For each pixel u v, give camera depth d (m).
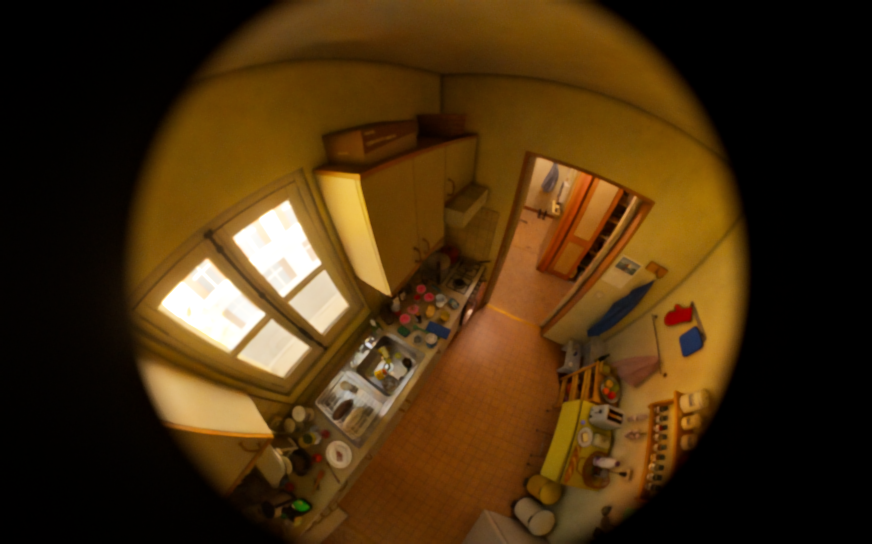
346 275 1.128
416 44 0.413
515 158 1.165
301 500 0.520
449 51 0.490
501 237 1.699
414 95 0.890
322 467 0.736
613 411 0.887
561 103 0.755
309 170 0.630
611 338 1.608
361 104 0.664
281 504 0.405
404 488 1.149
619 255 1.122
